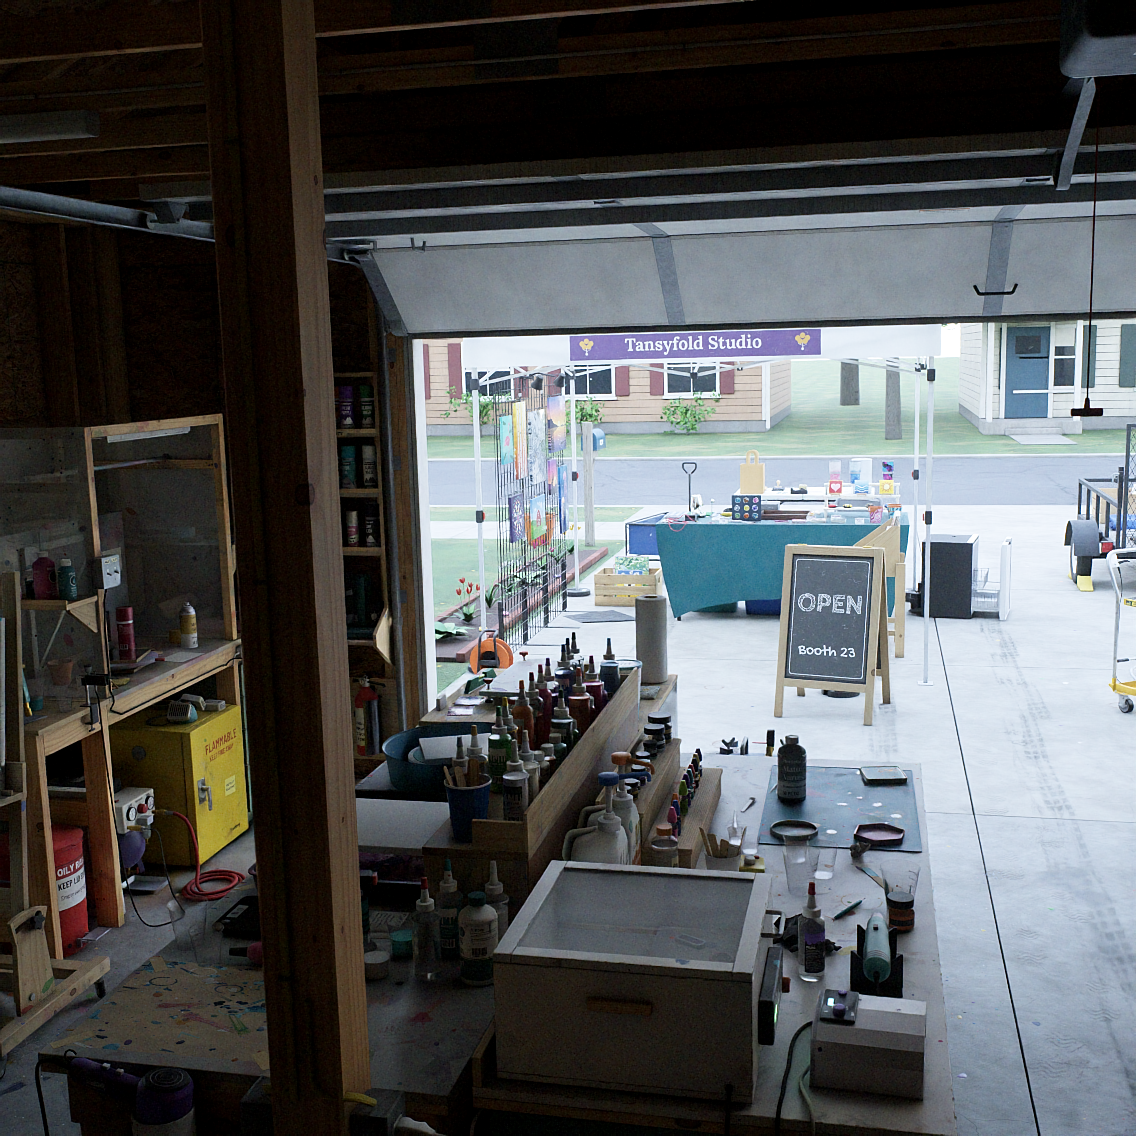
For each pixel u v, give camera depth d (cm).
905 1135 194.4
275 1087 153.2
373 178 360.9
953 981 427.0
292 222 136.1
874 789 344.0
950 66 373.1
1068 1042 388.1
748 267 512.9
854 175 344.1
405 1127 154.3
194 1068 220.5
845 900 275.9
